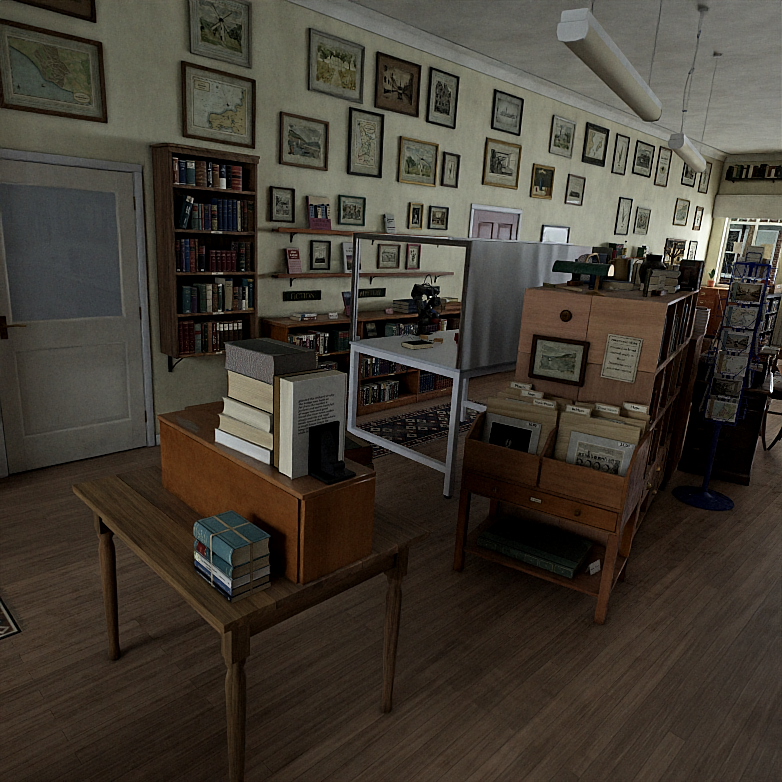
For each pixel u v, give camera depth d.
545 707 2.357
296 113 5.017
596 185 8.730
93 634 2.610
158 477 2.389
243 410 1.923
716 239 12.336
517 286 4.086
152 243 4.422
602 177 8.799
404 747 2.135
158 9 4.093
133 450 4.661
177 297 4.491
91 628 2.646
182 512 2.119
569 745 2.186
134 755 2.039
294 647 2.605
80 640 2.568
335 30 5.099
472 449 3.069
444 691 2.407
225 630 1.552
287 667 2.485
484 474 3.060
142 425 4.688
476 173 6.800
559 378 3.279
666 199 10.526
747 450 4.657
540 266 4.226
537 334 3.308
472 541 3.292
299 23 4.851
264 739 2.133
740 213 11.860
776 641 2.842
